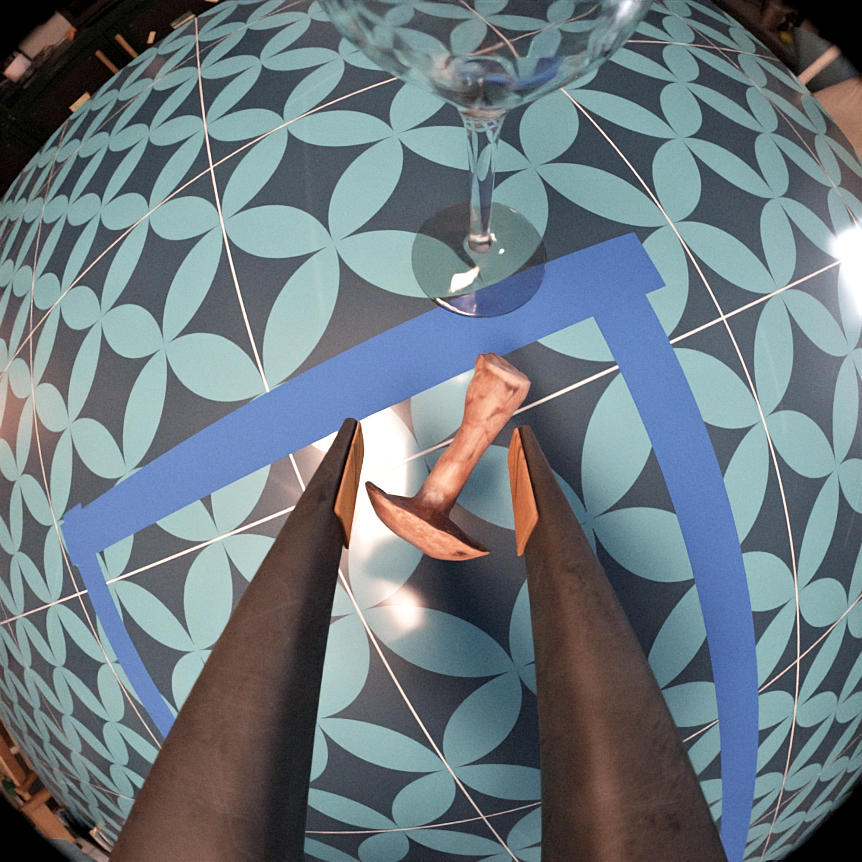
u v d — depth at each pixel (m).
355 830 0.147
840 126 0.176
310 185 0.166
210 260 0.170
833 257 0.132
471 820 0.141
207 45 0.192
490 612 0.148
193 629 0.162
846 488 0.127
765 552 0.134
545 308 0.151
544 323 0.151
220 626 0.161
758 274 0.140
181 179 0.178
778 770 0.115
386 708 0.150
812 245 0.134
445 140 0.160
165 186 0.179
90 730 0.173
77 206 0.194
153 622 0.166
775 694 0.125
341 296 0.161
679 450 0.142
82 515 0.174
